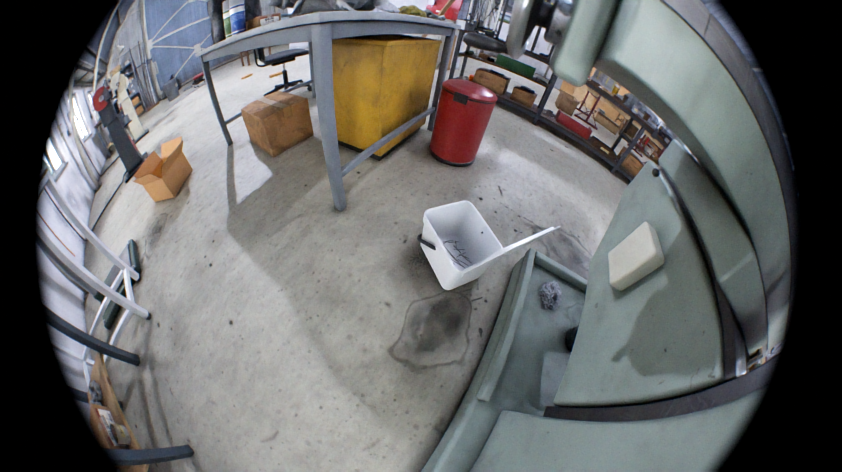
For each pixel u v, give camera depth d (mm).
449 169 1191
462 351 656
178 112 1613
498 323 678
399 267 806
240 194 892
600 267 470
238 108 1508
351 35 430
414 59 833
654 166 331
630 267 304
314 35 353
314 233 834
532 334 613
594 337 364
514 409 468
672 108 70
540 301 687
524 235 989
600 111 3199
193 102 1788
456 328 701
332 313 669
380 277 772
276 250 762
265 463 308
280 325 608
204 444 249
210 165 993
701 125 54
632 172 1633
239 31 398
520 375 532
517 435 327
